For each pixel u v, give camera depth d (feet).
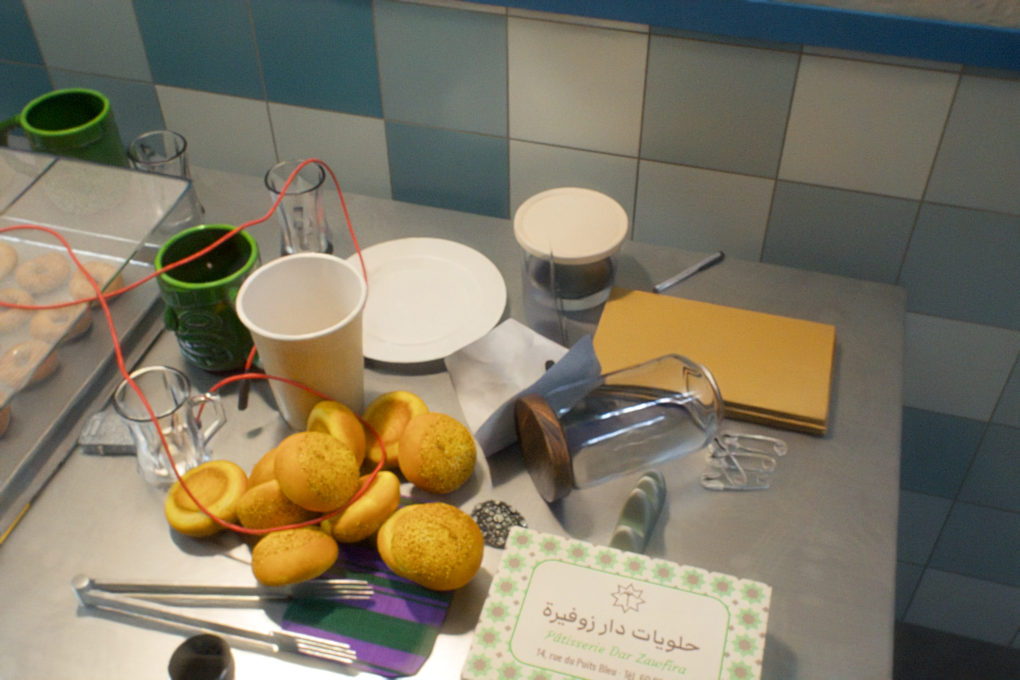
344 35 3.931
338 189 4.040
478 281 3.876
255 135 4.370
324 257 3.288
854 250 3.933
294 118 4.255
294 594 2.961
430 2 3.741
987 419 4.289
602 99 3.807
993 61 3.321
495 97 3.926
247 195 4.343
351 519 2.959
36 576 3.045
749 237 4.025
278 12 3.945
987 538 4.739
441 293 3.880
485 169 4.158
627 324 3.657
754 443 3.372
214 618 2.859
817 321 3.772
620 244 3.690
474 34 3.777
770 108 3.648
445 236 4.139
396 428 3.268
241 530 3.012
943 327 4.051
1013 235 3.712
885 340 3.700
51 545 3.121
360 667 2.818
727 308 3.710
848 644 2.865
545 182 4.119
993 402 4.223
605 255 3.653
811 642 2.870
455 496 3.234
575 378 3.348
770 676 2.801
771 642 2.871
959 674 5.443
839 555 3.068
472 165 4.163
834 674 2.803
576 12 3.601
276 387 3.275
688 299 3.863
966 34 3.289
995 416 4.267
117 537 3.139
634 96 3.763
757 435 3.374
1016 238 3.716
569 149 3.987
